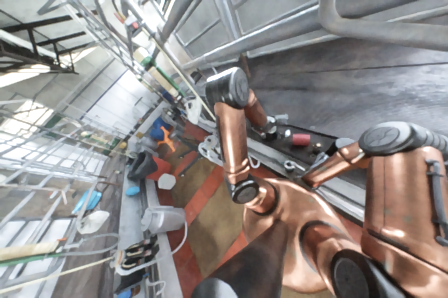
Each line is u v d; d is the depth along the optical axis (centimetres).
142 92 420.3
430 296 12.6
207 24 196.0
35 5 145.1
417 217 15.7
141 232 150.8
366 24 17.7
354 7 19.2
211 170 199.7
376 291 14.4
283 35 29.6
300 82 100.0
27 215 142.5
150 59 95.2
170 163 285.1
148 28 63.9
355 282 16.8
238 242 122.7
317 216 33.5
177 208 179.1
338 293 18.4
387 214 18.3
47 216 108.3
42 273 81.0
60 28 202.7
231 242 126.3
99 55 316.2
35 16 161.1
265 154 114.0
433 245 14.0
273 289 8.1
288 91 102.1
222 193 165.2
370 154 24.6
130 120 430.5
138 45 143.0
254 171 156.6
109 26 108.5
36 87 269.1
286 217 37.7
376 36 17.4
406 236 15.6
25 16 151.3
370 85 67.7
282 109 95.4
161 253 148.4
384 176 20.8
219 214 151.0
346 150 31.0
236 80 22.3
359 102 66.4
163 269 133.7
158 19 152.4
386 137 22.4
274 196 41.2
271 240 16.1
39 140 303.8
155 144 373.2
